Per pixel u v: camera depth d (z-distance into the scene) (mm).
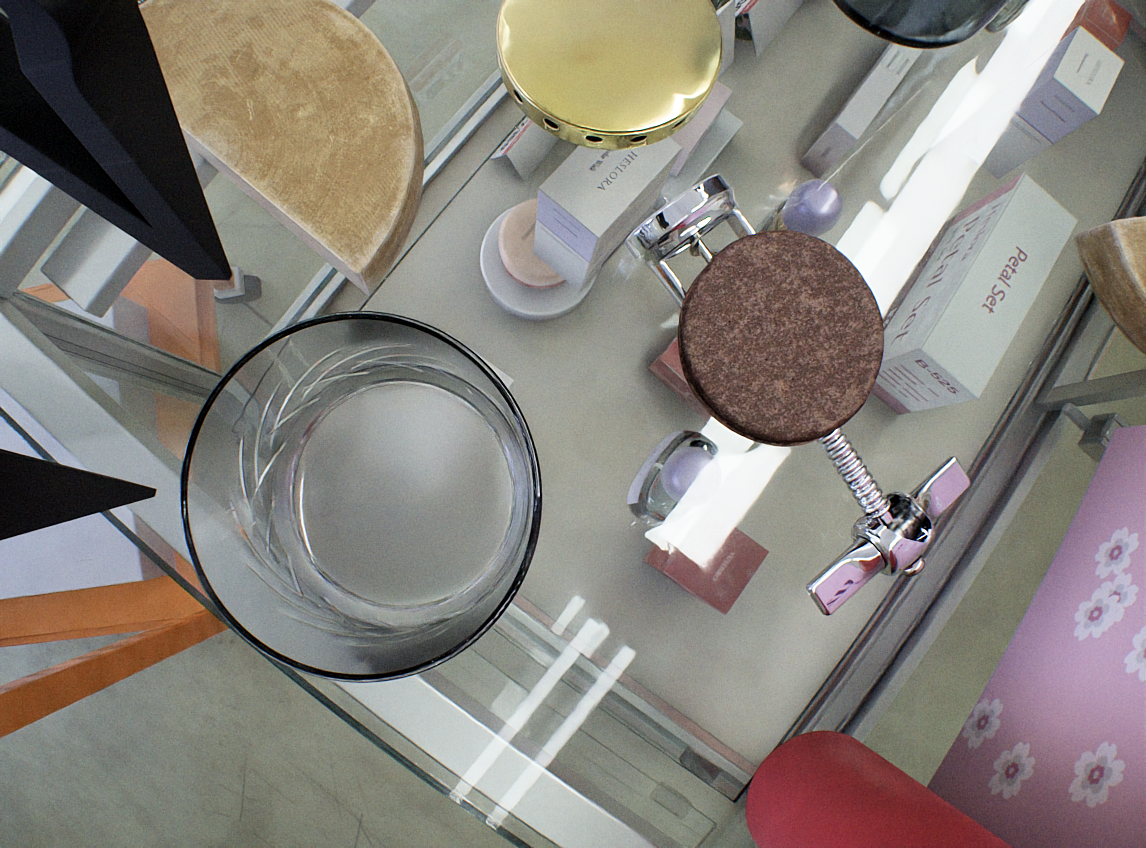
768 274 249
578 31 255
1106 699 221
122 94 117
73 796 1110
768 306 248
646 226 253
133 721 1128
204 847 1119
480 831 1150
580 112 254
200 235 145
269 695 1146
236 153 250
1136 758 197
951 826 182
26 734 1113
